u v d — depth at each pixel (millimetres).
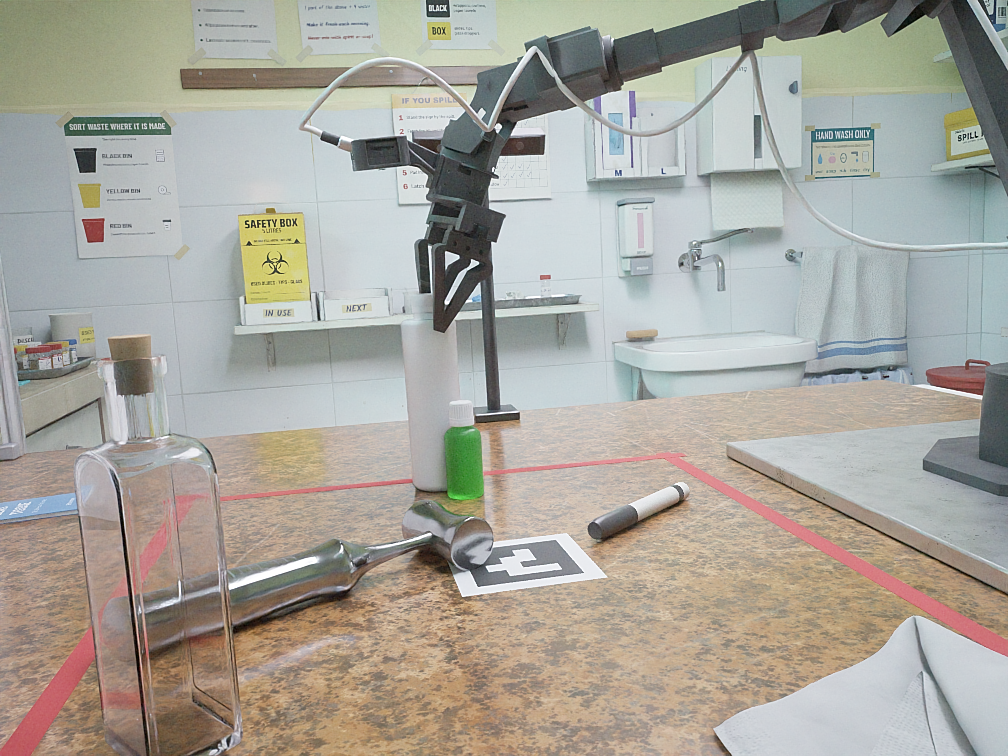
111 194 2249
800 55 2561
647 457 870
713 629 468
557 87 701
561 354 2529
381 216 2384
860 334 2588
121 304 2289
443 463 774
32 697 436
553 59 697
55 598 571
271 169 2316
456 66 2368
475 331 2473
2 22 2166
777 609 489
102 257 2266
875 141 2628
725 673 419
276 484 845
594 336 2541
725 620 478
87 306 2274
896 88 2629
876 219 2661
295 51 2299
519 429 1054
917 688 377
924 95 2639
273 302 2212
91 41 2208
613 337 2552
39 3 2176
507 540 635
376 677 434
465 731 380
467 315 2292
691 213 2549
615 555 591
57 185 2225
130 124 2236
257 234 2184
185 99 2264
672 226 2543
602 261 2517
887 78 2621
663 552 592
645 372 2350
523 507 718
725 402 1163
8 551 679
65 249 2247
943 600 491
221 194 2300
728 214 2510
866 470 722
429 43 2356
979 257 2743
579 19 2428
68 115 2207
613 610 500
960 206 2708
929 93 2641
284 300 2217
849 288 2568
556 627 481
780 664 425
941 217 2701
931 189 2683
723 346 2503
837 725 355
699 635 461
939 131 2663
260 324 2198
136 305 2296
